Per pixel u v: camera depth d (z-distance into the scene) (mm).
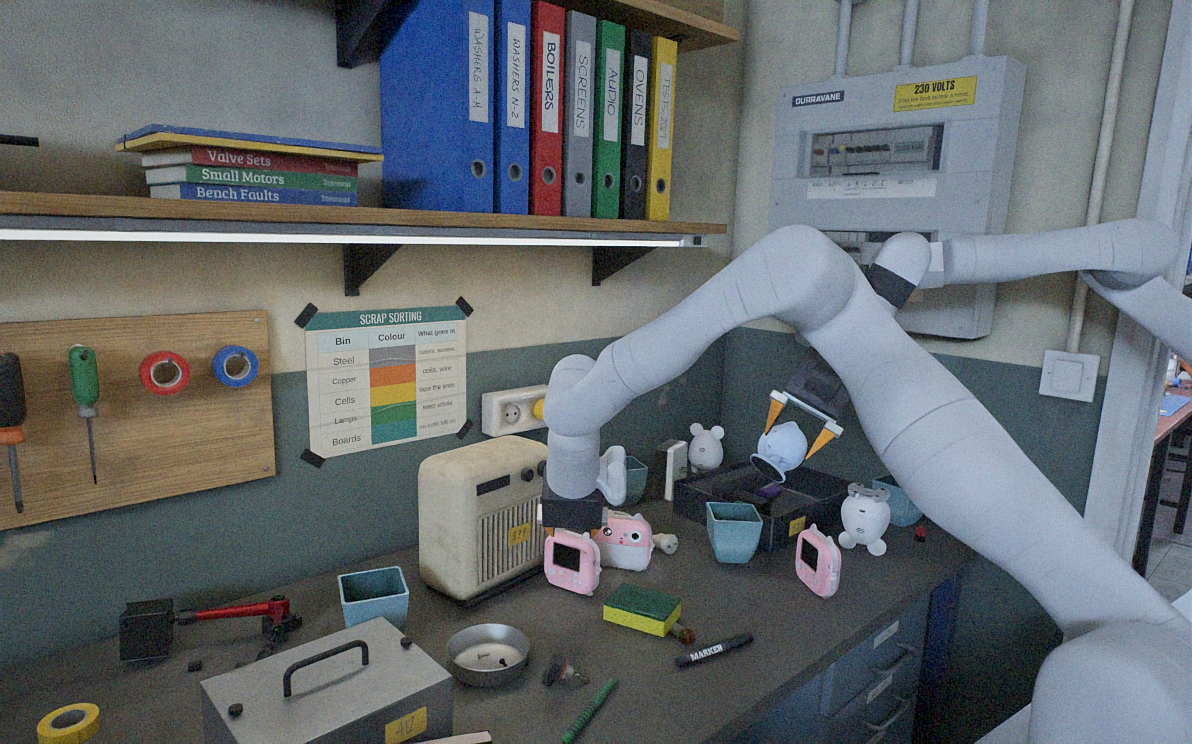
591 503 1015
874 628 1134
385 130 1139
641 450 1735
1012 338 1395
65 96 888
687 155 1676
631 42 1164
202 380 1035
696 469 1787
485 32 982
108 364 954
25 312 896
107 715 856
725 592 1193
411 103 1073
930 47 1446
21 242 882
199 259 1018
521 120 1044
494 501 1109
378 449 1257
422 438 1312
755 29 1731
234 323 1052
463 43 962
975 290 1334
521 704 897
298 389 1144
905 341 659
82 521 973
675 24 1237
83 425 946
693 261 1753
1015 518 542
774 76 1707
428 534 1116
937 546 1396
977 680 1515
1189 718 427
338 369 1183
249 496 1119
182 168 811
